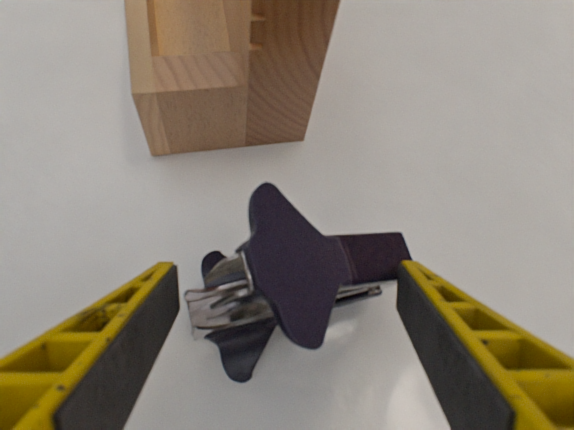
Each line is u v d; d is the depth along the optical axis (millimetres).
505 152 171
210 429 127
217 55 131
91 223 144
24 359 74
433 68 181
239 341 131
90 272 138
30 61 162
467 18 192
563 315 151
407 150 166
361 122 168
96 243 142
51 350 79
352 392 135
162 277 111
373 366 138
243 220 150
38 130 153
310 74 129
